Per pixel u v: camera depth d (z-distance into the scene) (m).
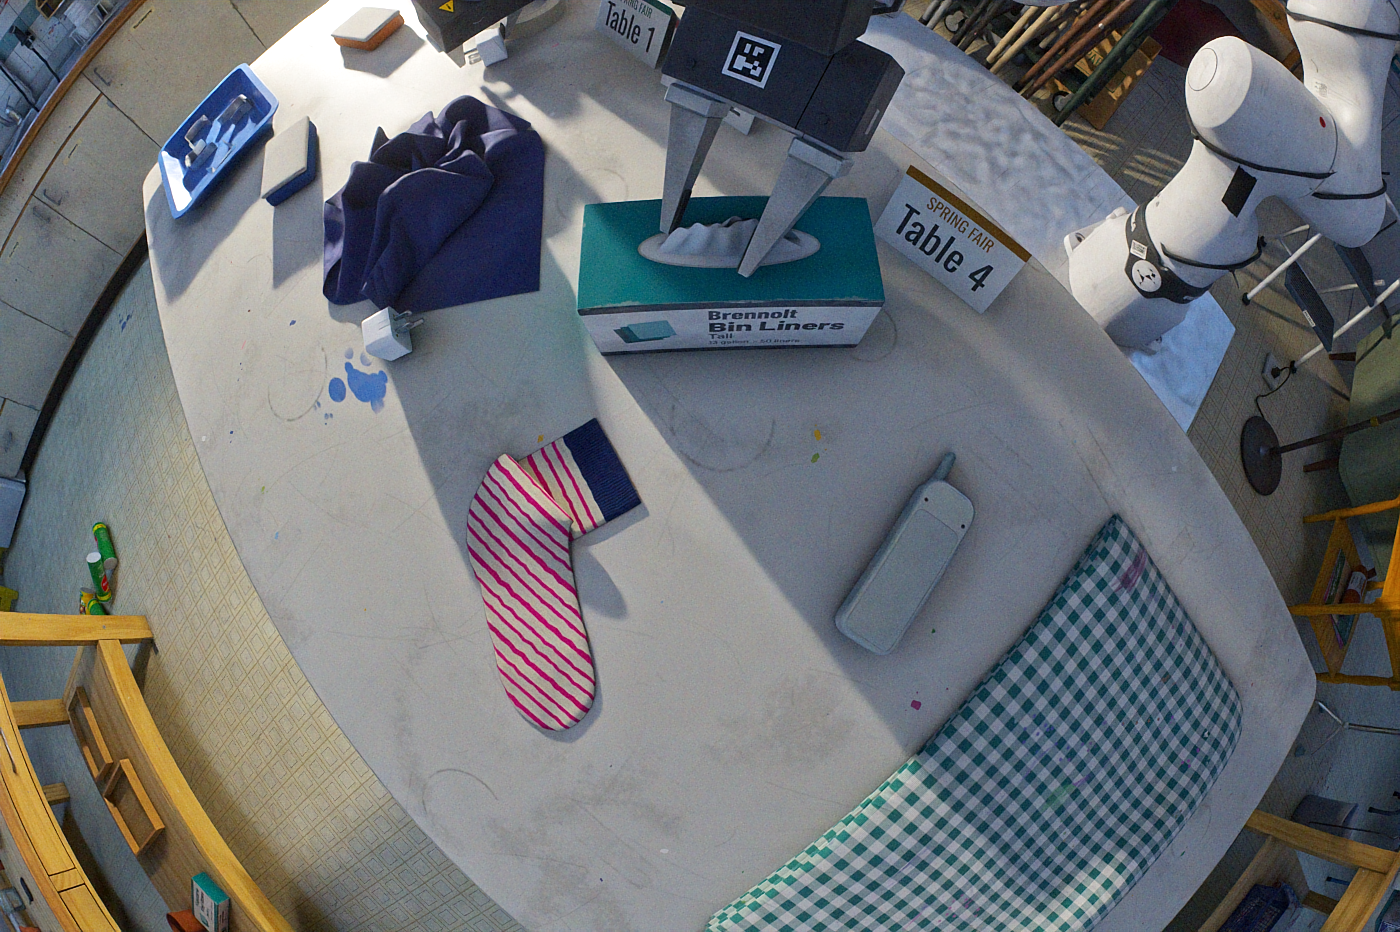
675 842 0.343
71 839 0.731
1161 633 0.354
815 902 0.319
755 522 0.393
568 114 0.474
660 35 0.454
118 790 0.681
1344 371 1.209
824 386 0.414
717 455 0.403
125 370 1.223
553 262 0.437
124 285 1.307
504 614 0.377
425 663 0.370
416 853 0.950
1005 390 0.413
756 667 0.372
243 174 0.482
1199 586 0.375
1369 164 0.158
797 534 0.391
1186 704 0.336
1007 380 0.415
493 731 0.360
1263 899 0.577
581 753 0.358
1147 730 0.340
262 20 1.056
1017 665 0.358
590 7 0.516
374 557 0.387
